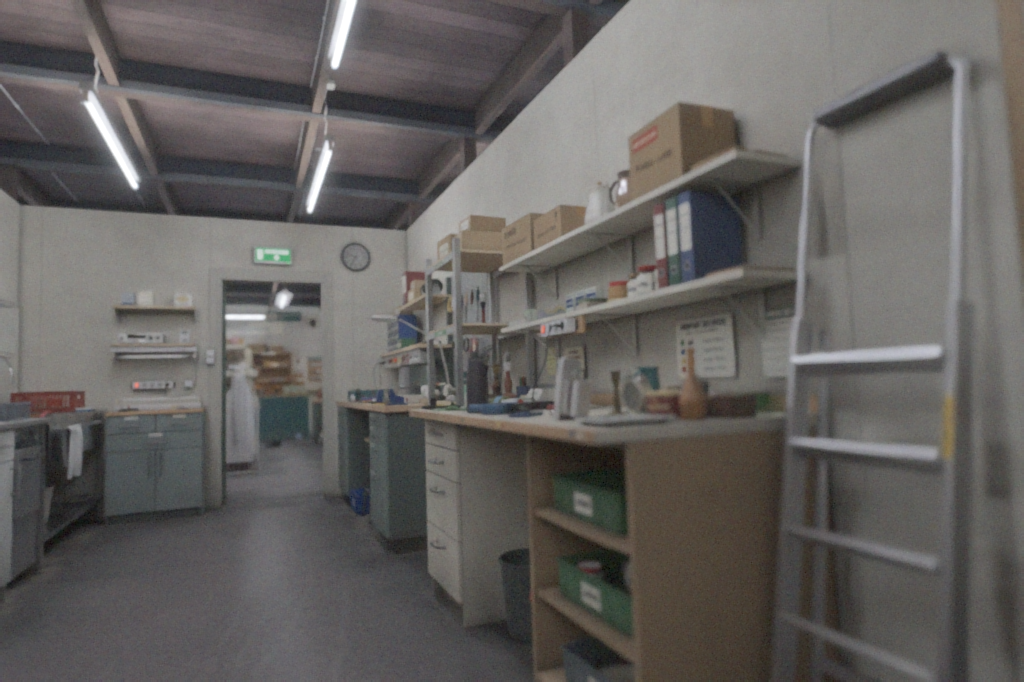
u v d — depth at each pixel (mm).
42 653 2473
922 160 1475
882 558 1322
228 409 7897
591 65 2903
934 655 1451
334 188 5867
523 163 3627
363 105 4370
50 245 5133
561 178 3185
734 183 1918
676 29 2324
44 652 2482
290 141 5159
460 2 3360
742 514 1578
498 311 3997
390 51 3827
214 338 5553
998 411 1326
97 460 5072
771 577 1598
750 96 1981
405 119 4422
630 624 1559
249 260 5726
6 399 4723
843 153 1671
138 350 5117
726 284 1815
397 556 3713
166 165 5375
